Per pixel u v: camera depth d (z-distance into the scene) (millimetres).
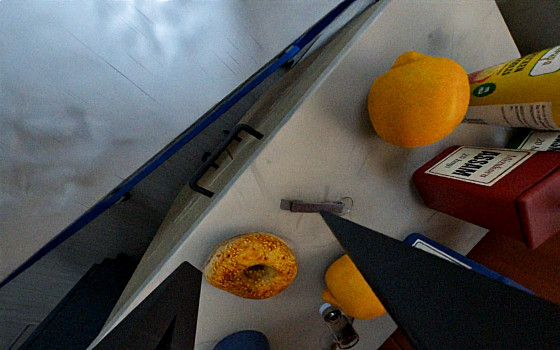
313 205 213
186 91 277
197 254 205
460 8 206
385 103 166
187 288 72
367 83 202
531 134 270
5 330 937
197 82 277
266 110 424
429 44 209
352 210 246
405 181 257
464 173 208
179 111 281
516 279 309
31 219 270
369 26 186
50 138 251
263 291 203
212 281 186
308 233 238
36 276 906
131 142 276
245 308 245
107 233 936
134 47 247
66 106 246
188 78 273
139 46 248
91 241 927
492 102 190
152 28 247
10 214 262
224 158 447
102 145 268
